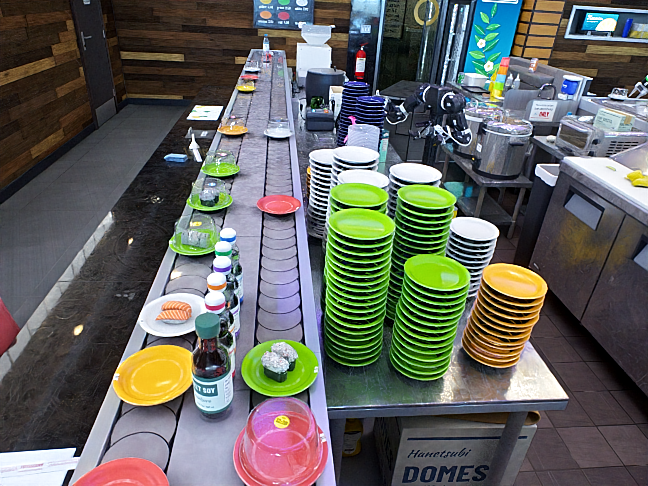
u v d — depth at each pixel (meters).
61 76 4.843
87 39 5.448
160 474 0.666
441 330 1.026
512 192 4.663
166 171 2.677
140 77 6.829
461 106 2.648
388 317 1.277
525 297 1.022
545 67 4.223
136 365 0.863
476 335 1.138
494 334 1.084
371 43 6.899
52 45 4.651
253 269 1.207
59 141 4.803
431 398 1.065
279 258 1.271
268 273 1.202
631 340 2.188
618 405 2.240
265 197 1.560
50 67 4.618
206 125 3.586
